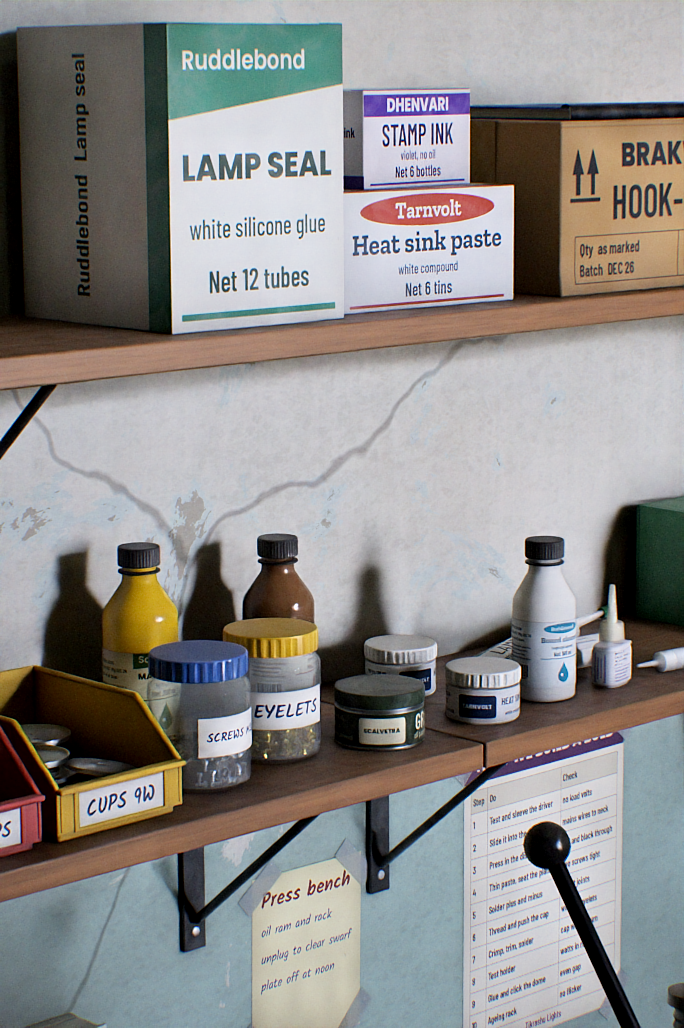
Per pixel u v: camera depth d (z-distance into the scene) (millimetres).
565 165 1875
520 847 2238
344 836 2087
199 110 1636
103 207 1684
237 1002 2026
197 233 1648
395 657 1983
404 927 2150
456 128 1856
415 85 2037
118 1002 1940
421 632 2120
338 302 1736
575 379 2214
